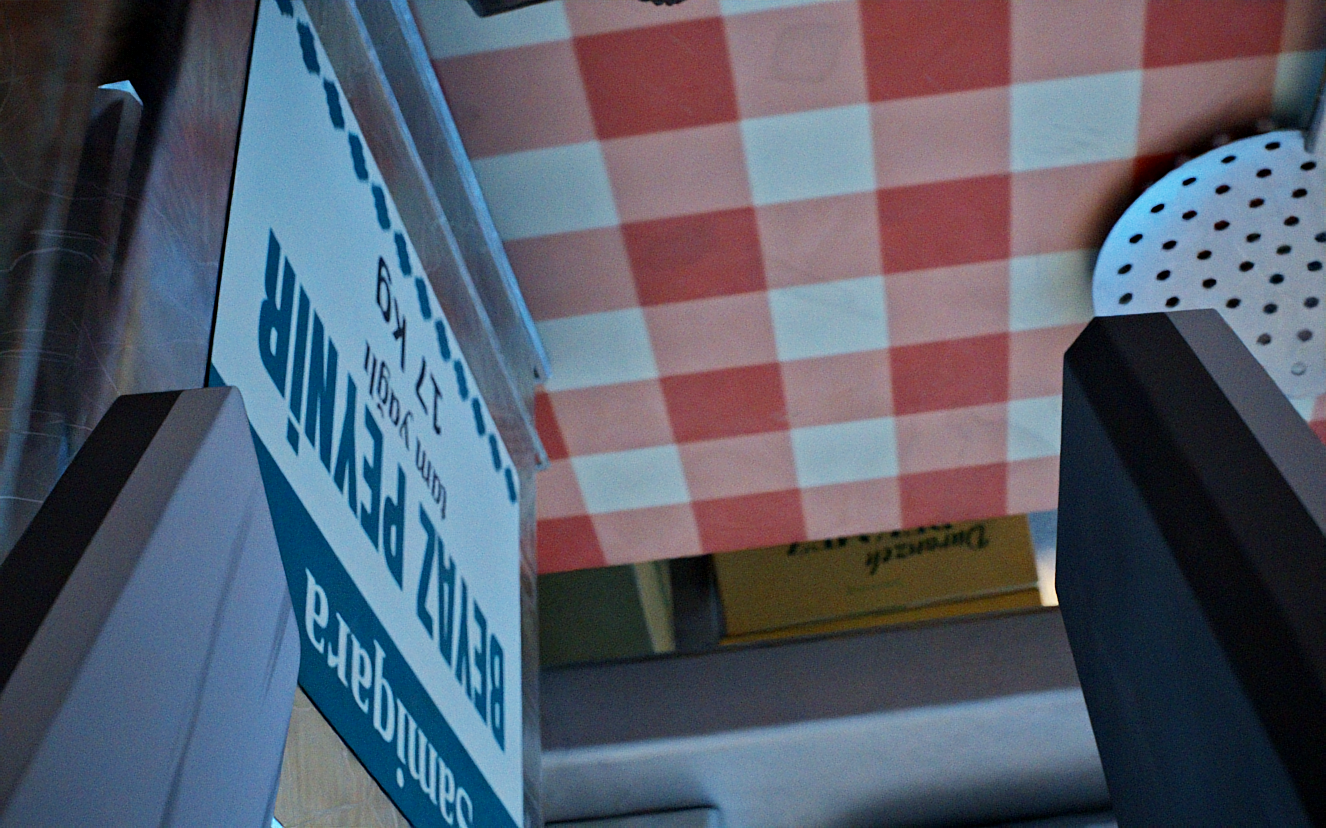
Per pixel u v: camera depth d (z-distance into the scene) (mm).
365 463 302
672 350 483
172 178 232
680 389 498
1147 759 85
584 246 446
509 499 413
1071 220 447
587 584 1175
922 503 553
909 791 639
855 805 646
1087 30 393
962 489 548
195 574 91
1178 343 95
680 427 513
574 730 607
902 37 393
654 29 388
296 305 277
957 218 444
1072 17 390
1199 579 75
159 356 220
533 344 470
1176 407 87
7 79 229
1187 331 96
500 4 271
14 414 196
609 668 619
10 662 74
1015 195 438
